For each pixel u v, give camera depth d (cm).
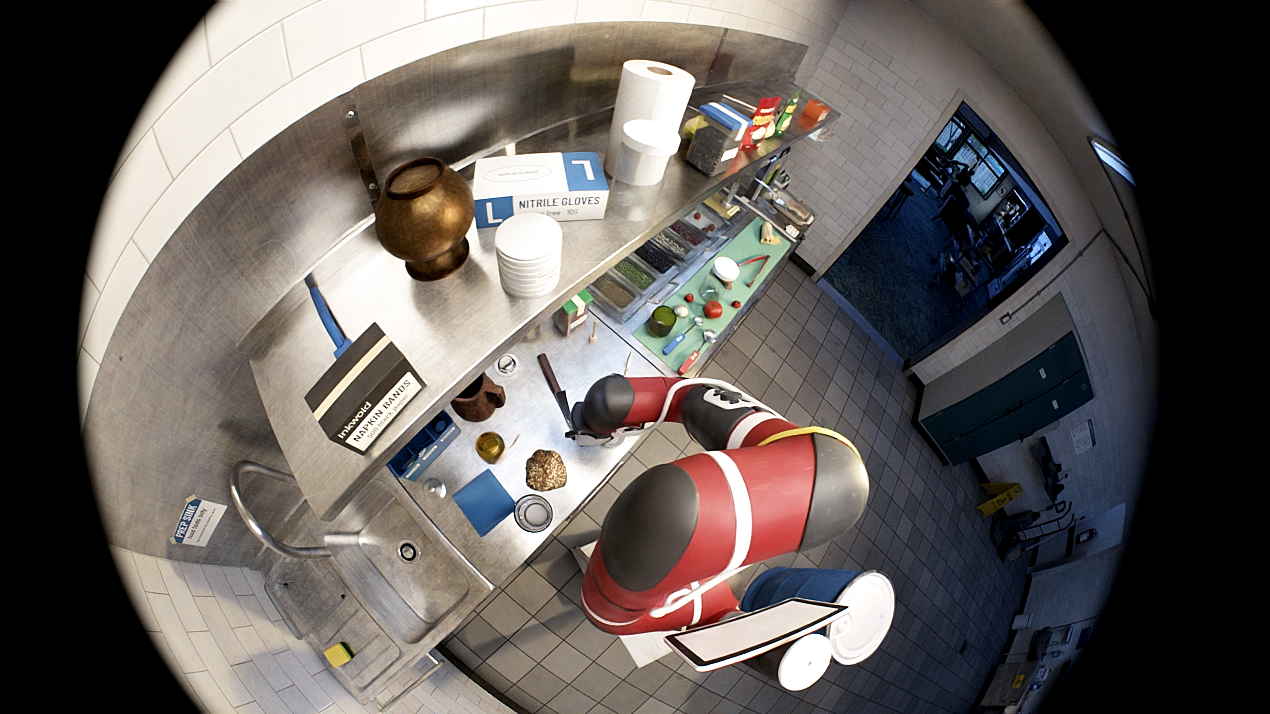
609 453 97.5
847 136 173.5
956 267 323.7
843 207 214.2
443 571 91.0
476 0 28.3
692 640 41.6
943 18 51.2
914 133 135.0
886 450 220.9
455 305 46.9
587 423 68.6
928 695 122.8
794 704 132.4
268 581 49.9
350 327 42.4
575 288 53.1
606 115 72.6
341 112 27.8
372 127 34.2
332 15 14.6
